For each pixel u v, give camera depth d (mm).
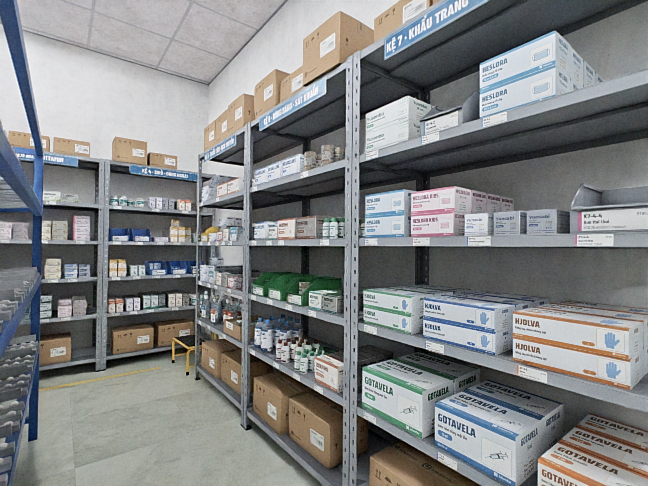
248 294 2068
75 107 3273
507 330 956
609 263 1069
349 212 1349
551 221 833
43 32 3070
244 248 2114
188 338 3204
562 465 809
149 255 3656
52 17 2866
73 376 2875
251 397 2237
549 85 823
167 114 3770
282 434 1798
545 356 815
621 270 1046
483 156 1306
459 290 1313
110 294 3440
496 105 923
